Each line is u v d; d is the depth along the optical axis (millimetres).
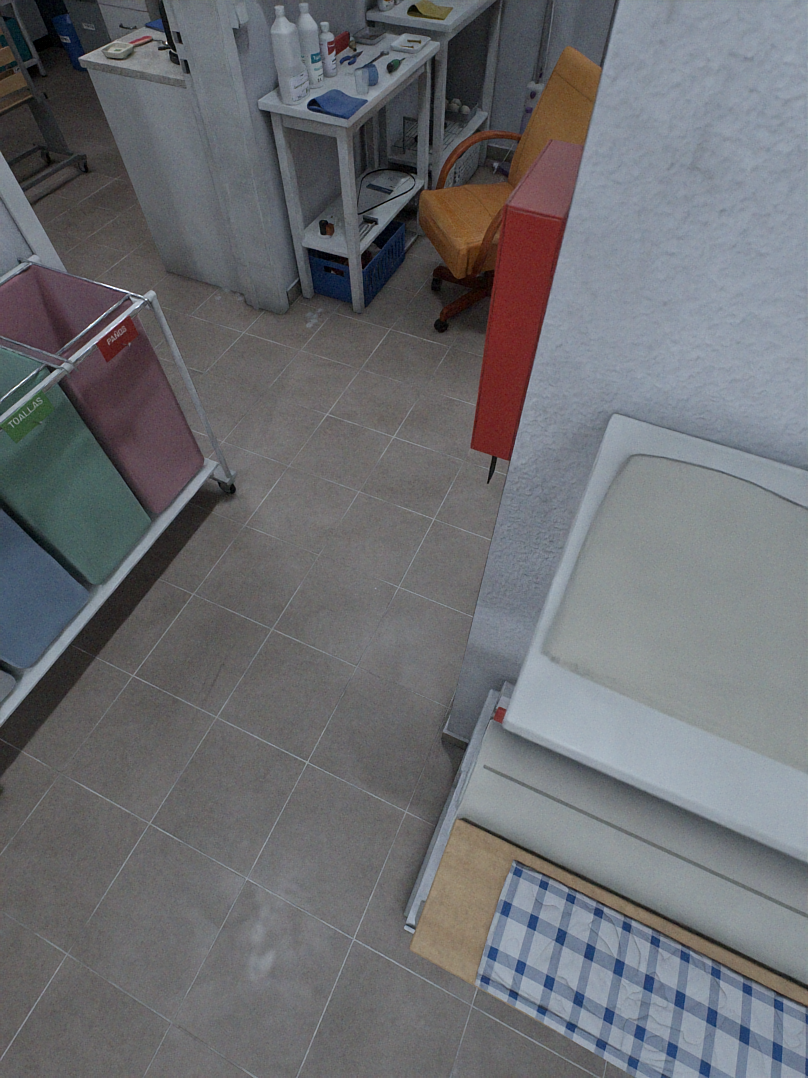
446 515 2121
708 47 290
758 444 460
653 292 400
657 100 316
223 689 1752
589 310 430
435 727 1691
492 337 489
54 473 1405
